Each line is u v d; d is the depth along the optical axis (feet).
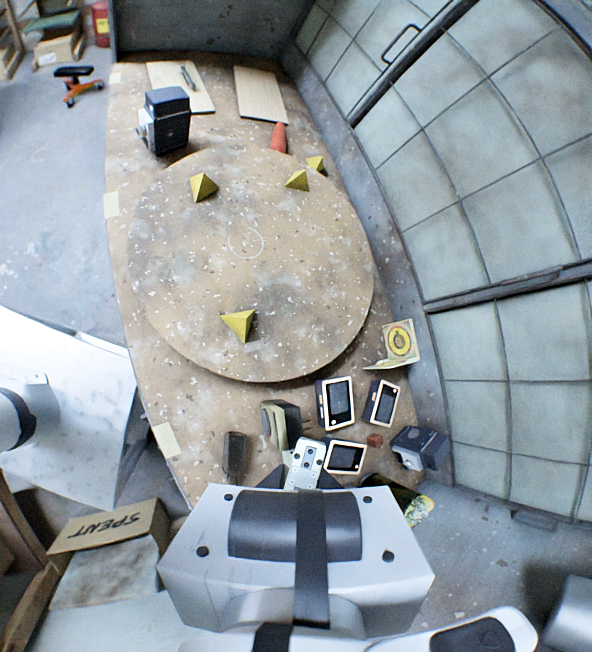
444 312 1.519
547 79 0.396
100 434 1.378
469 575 0.857
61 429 1.243
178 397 1.210
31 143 2.373
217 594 0.213
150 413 1.134
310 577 0.210
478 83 0.668
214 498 0.406
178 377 1.223
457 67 0.725
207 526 0.324
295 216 1.463
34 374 1.174
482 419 1.388
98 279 3.099
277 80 1.790
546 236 0.781
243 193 1.329
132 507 2.779
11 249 2.356
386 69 1.045
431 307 1.569
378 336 1.840
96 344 2.646
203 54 1.457
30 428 0.907
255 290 1.300
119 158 1.140
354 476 1.618
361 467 1.652
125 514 2.581
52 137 2.595
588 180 0.487
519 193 0.826
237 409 1.338
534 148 0.649
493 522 1.137
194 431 1.221
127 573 1.743
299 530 0.276
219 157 1.284
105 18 2.013
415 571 0.216
